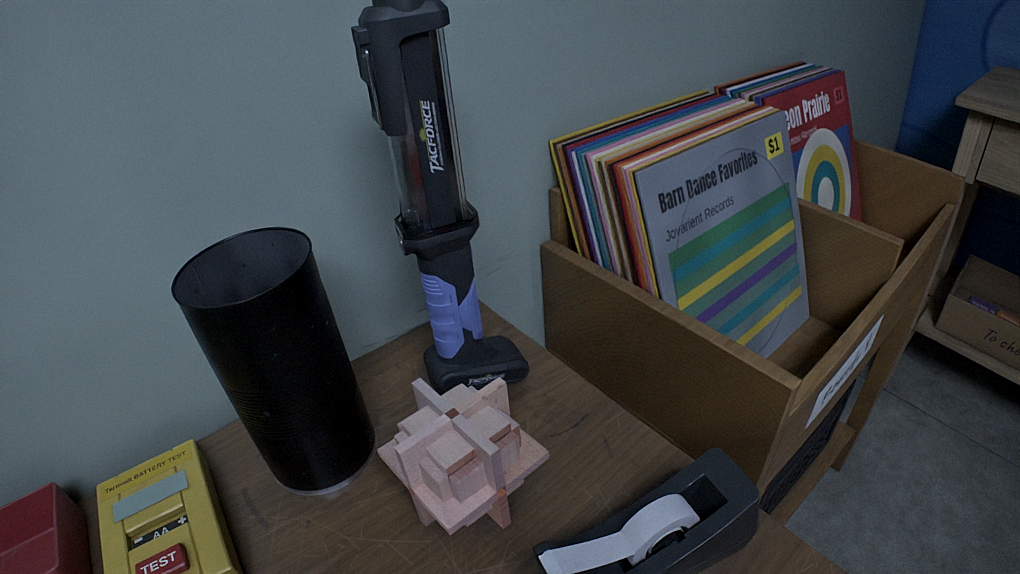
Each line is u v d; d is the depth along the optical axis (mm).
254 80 389
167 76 346
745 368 476
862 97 1195
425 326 602
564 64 575
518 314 707
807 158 791
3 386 348
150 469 411
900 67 1325
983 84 1019
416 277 576
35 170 312
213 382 475
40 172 315
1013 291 1288
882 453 1227
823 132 816
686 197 564
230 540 379
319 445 399
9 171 301
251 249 397
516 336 576
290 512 414
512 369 506
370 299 551
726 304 631
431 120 360
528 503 410
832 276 712
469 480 353
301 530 400
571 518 396
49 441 388
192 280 364
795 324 741
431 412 386
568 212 635
